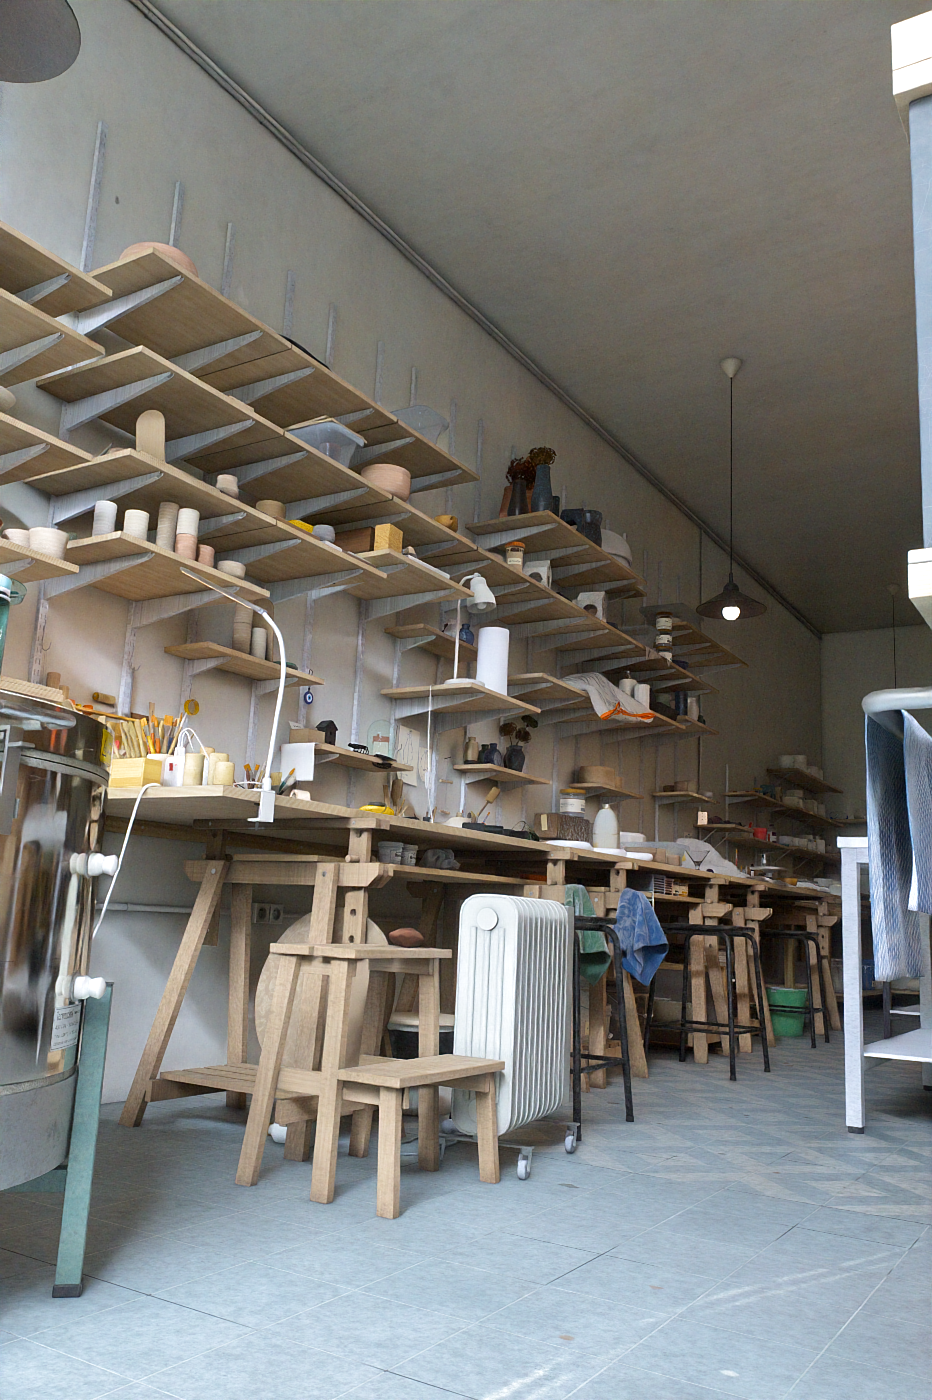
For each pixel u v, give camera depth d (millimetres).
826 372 5708
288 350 3391
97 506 2895
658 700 6368
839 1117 3546
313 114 4042
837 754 10337
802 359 5591
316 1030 2666
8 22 2093
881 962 739
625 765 6469
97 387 3073
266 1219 2055
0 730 1455
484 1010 2571
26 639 3032
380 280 4609
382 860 3240
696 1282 1809
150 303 3164
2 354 2773
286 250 4094
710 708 7805
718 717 7940
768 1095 3955
